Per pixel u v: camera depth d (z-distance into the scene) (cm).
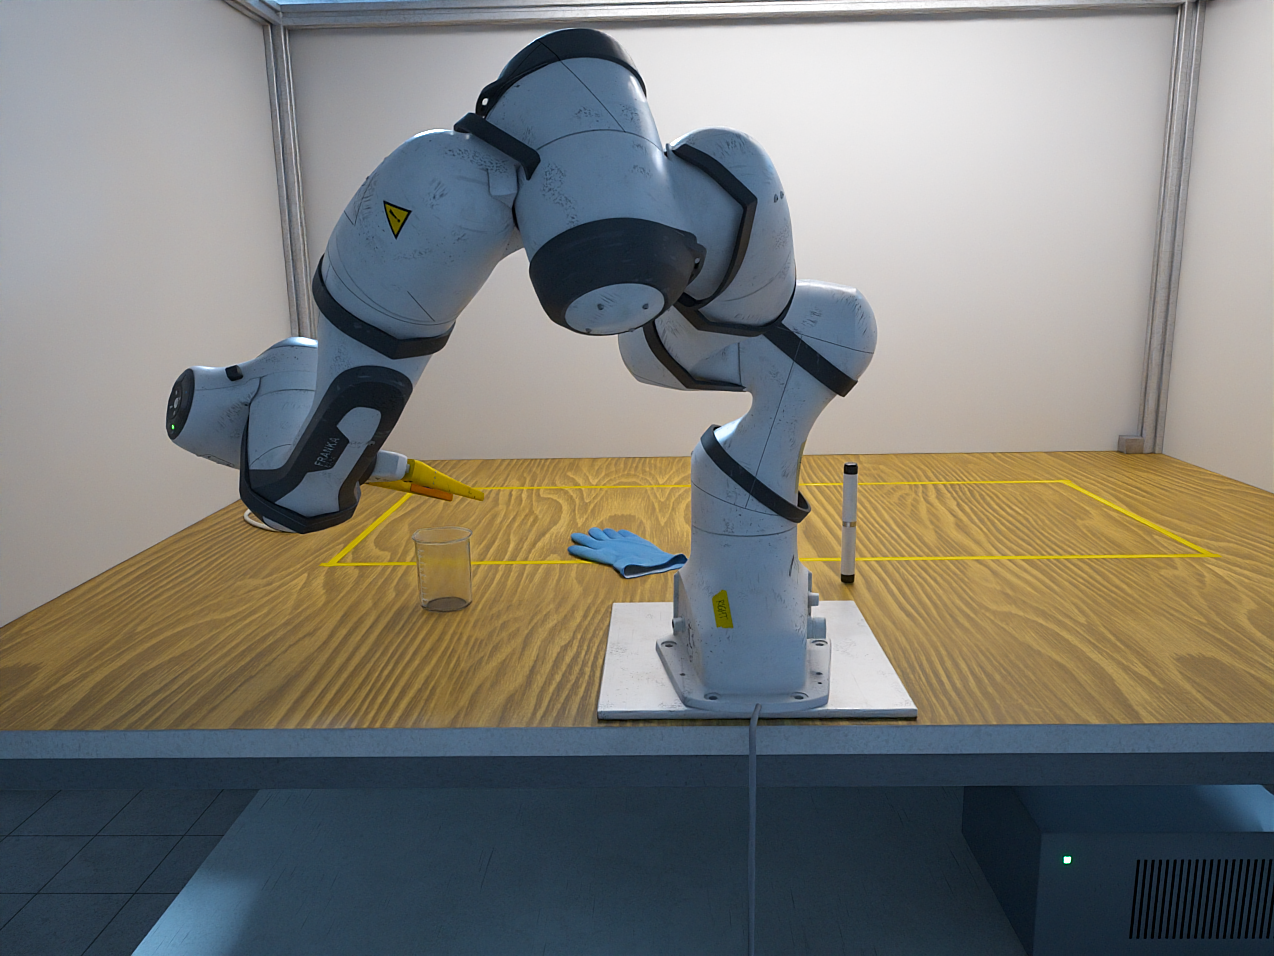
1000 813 146.2
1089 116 196.6
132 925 180.7
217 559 141.1
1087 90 195.6
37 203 122.4
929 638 105.9
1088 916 132.6
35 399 121.5
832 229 202.5
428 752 87.6
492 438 213.6
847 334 88.1
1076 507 162.2
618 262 59.1
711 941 140.1
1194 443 194.3
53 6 126.2
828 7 189.7
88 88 133.7
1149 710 87.9
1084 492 172.7
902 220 201.8
